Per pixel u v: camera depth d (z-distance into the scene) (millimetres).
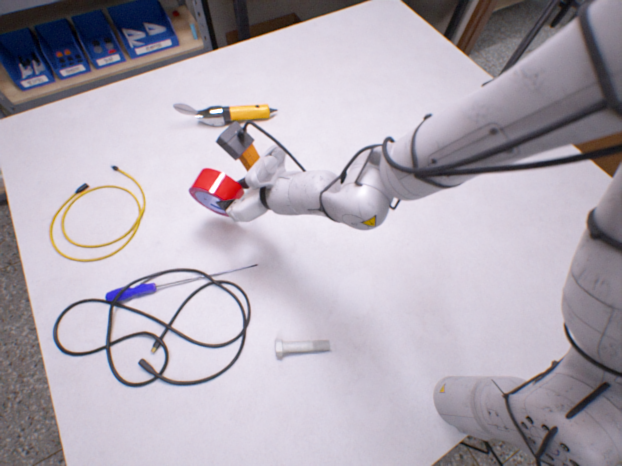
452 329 677
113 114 910
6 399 1240
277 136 896
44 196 784
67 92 1302
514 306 703
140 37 1420
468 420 501
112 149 855
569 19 2516
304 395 612
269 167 471
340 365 637
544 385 366
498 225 793
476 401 474
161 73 992
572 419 322
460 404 516
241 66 1020
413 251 754
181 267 716
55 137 866
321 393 614
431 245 762
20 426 1202
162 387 609
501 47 2327
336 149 882
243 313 665
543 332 681
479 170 232
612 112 161
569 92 168
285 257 736
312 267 727
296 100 961
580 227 799
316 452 572
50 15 1342
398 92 992
